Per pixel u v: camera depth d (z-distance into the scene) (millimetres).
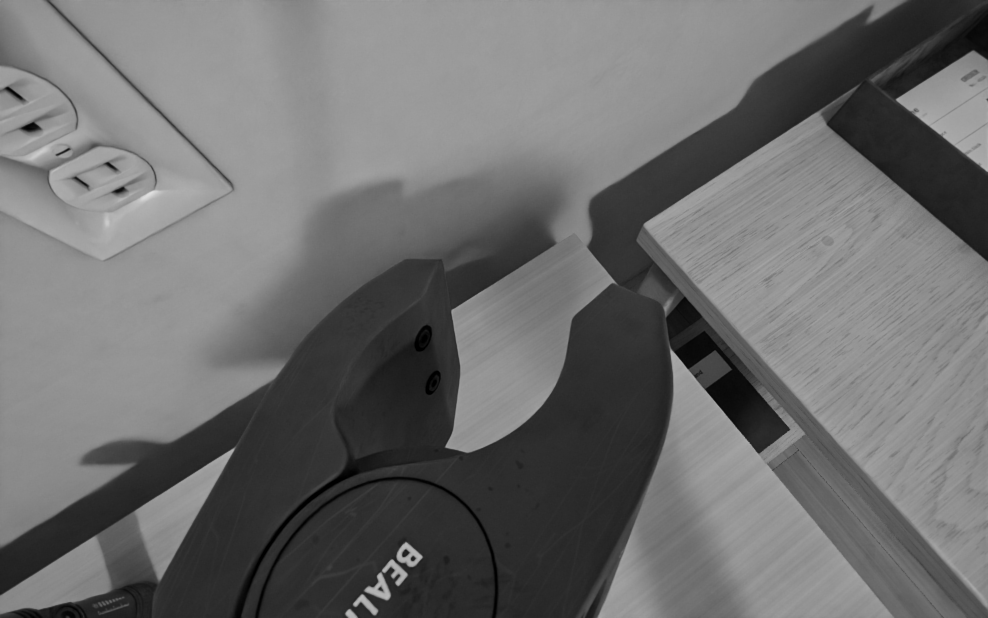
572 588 72
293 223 279
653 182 572
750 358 358
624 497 82
